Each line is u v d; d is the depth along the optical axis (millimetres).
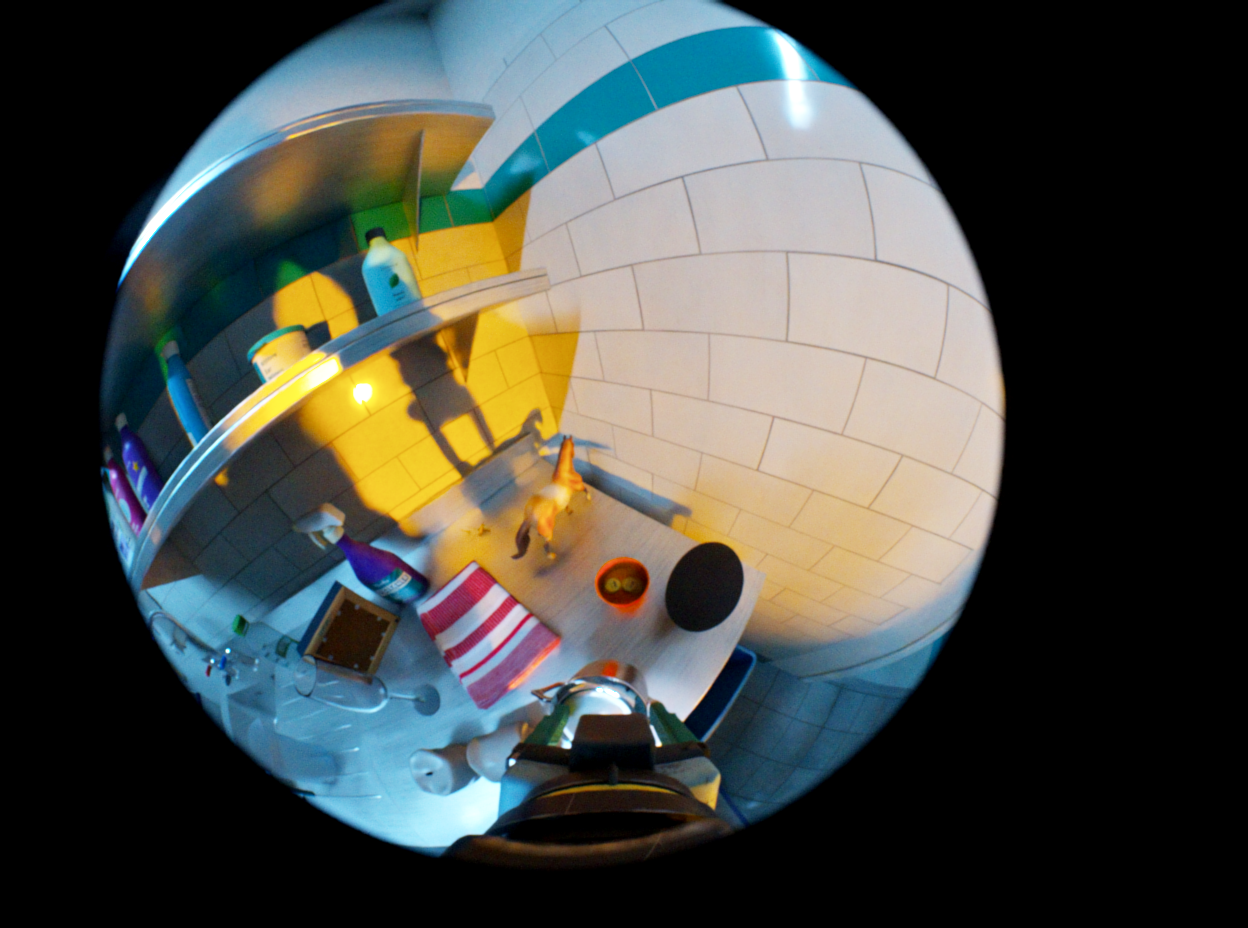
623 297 308
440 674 205
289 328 155
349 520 354
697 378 287
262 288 159
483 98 168
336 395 308
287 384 126
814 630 193
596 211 246
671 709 119
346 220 219
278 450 241
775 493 247
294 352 168
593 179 213
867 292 67
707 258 189
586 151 185
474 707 160
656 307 278
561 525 440
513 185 299
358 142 89
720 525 366
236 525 165
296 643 151
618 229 244
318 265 220
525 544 341
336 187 138
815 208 68
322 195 133
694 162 122
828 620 162
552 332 473
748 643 418
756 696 272
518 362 547
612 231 252
